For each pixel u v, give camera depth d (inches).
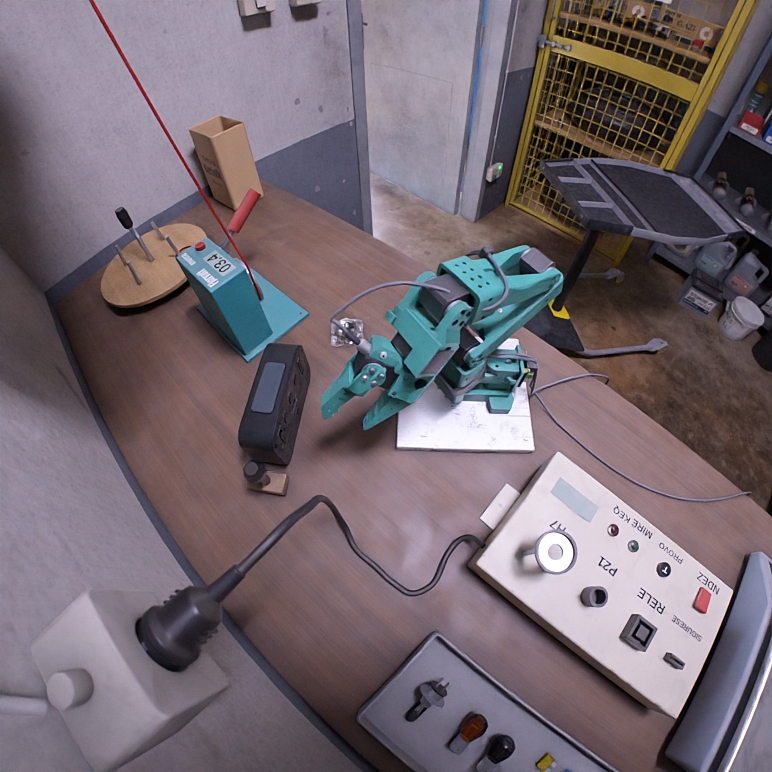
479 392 18.85
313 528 16.66
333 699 12.68
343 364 21.40
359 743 11.68
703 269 69.80
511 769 10.78
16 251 21.19
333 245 27.04
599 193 42.89
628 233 38.27
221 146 24.86
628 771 10.19
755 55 42.10
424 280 11.59
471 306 11.90
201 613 6.42
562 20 53.50
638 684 10.73
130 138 23.40
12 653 4.43
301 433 19.20
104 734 4.17
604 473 17.68
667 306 70.32
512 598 13.79
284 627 14.27
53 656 4.77
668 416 56.54
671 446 18.27
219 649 11.55
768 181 55.34
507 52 49.90
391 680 12.47
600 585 13.01
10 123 15.91
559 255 77.84
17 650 4.58
